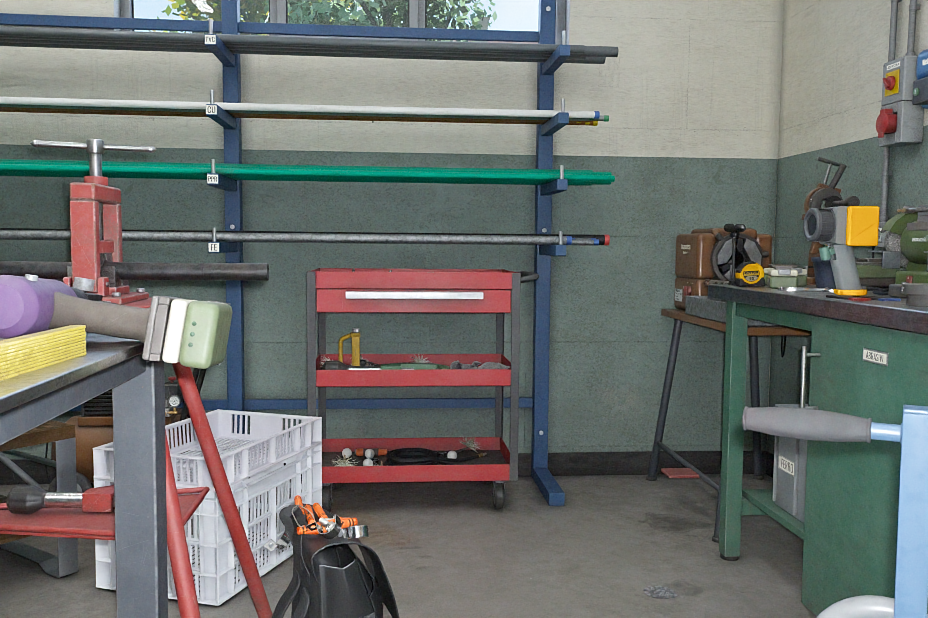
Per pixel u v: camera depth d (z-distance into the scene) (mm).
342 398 3530
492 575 2528
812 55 3311
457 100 3472
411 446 3485
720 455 3681
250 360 3486
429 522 3004
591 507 3194
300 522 1558
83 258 1566
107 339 1007
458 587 2437
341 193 3463
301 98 3420
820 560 2032
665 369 3635
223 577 2339
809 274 2995
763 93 3576
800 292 2223
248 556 1939
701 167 3580
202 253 3435
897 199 2753
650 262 3594
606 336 3603
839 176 2933
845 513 1920
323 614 1455
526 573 2546
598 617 2250
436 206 3499
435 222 3504
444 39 3432
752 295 2342
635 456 3650
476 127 3487
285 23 3364
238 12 3344
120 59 3351
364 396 3537
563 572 2556
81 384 979
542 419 3545
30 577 2493
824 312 1953
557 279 3566
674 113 3551
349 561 1727
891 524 1745
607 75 3515
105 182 1626
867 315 1778
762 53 3563
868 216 2061
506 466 3076
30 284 919
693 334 3634
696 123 3563
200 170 3034
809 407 2039
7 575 2508
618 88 3523
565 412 3613
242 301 3433
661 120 3549
